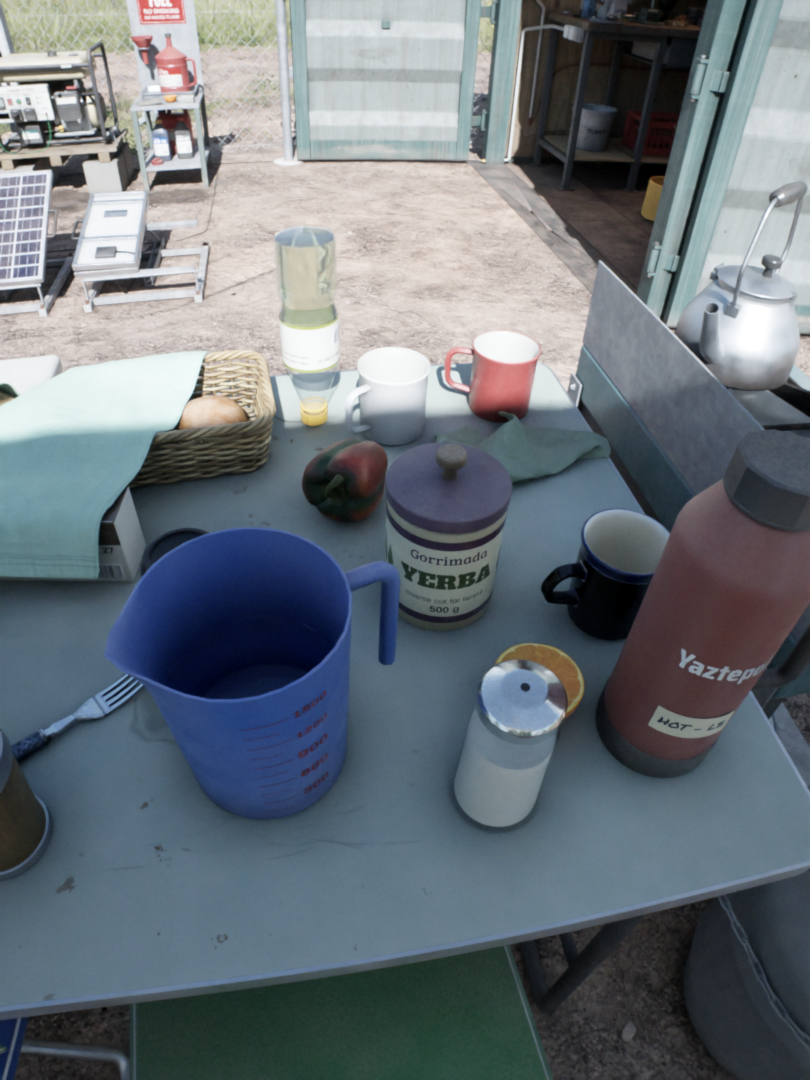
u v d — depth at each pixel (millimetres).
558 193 3858
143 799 472
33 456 642
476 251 3103
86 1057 833
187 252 2985
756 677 417
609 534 594
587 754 511
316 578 448
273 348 2366
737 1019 776
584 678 562
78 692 534
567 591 586
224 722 361
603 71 4002
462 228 3332
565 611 615
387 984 633
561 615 611
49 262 2887
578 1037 925
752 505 346
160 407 742
